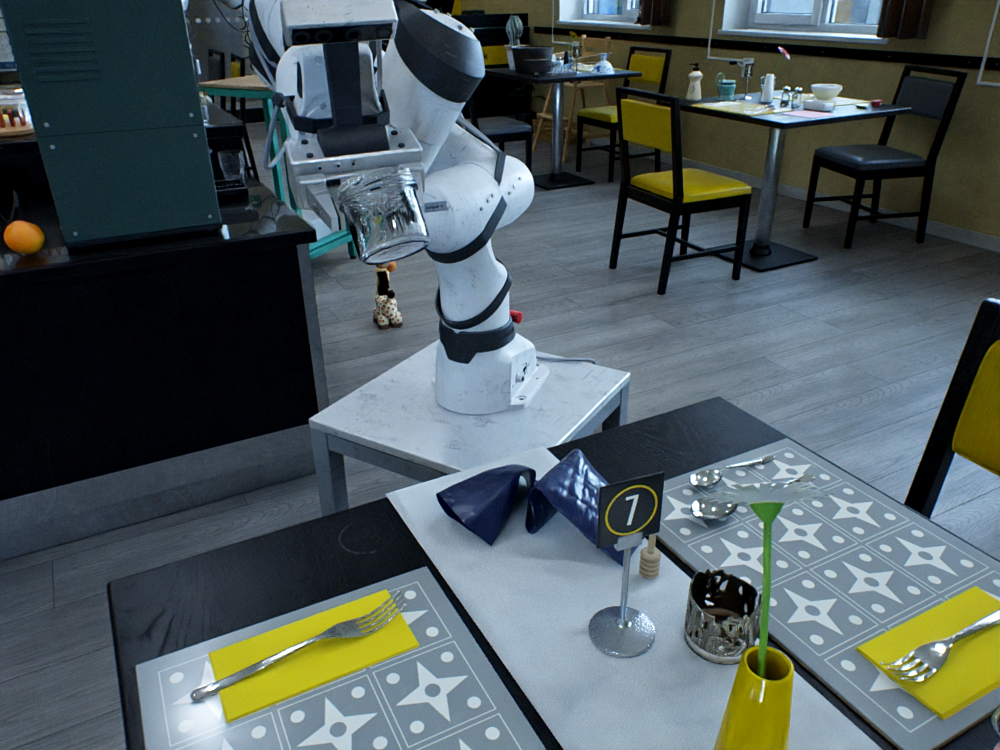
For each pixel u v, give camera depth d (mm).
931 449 1221
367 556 808
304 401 2144
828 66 4747
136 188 1797
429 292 3644
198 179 1853
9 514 1885
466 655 682
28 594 1852
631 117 3512
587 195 5291
